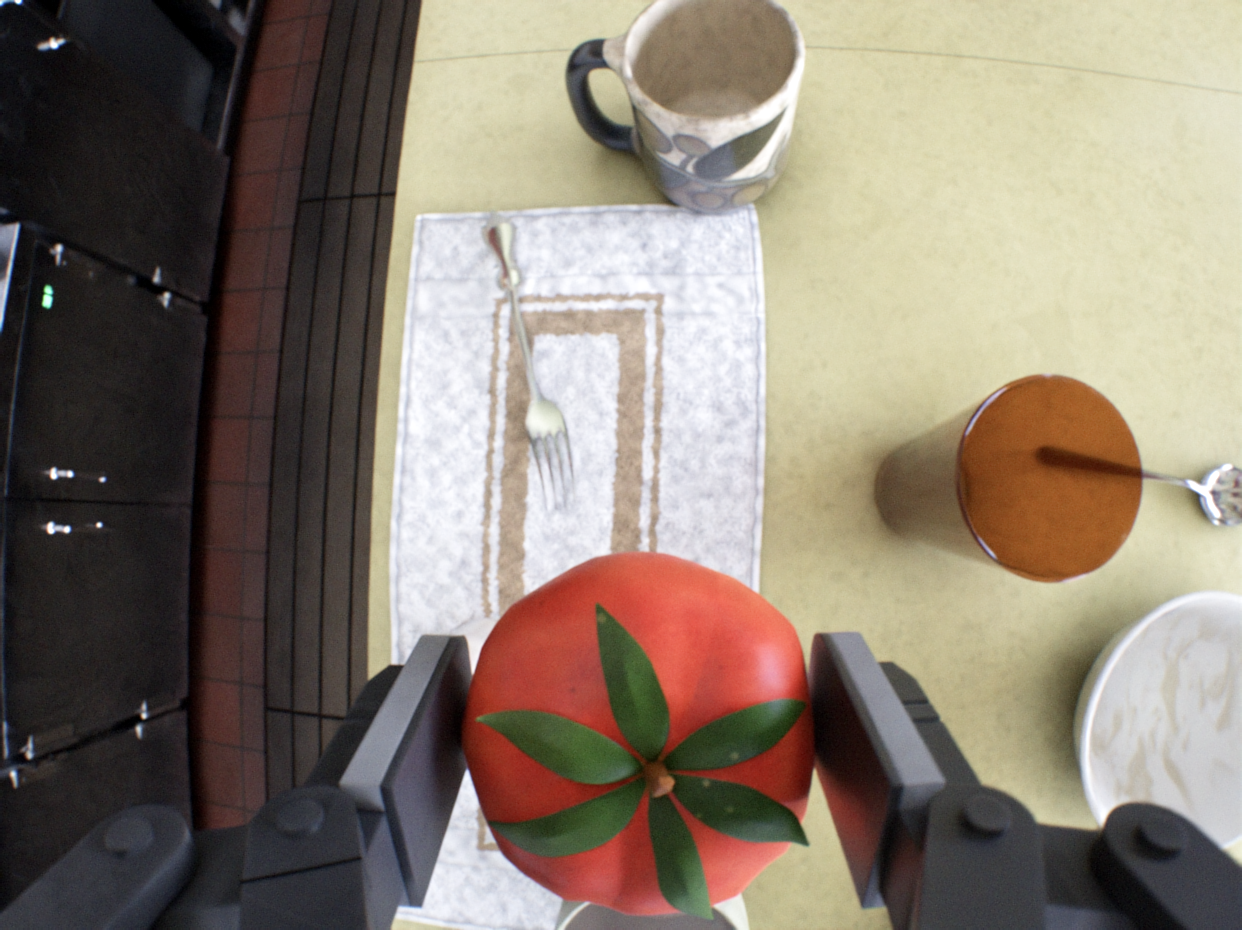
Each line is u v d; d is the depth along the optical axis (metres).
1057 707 0.373
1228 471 0.367
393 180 1.464
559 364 0.418
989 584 0.384
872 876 0.073
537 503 0.412
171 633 1.258
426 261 0.433
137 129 1.100
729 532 0.399
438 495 0.419
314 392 1.440
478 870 0.396
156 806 0.064
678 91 0.406
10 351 0.869
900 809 0.070
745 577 0.396
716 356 0.408
